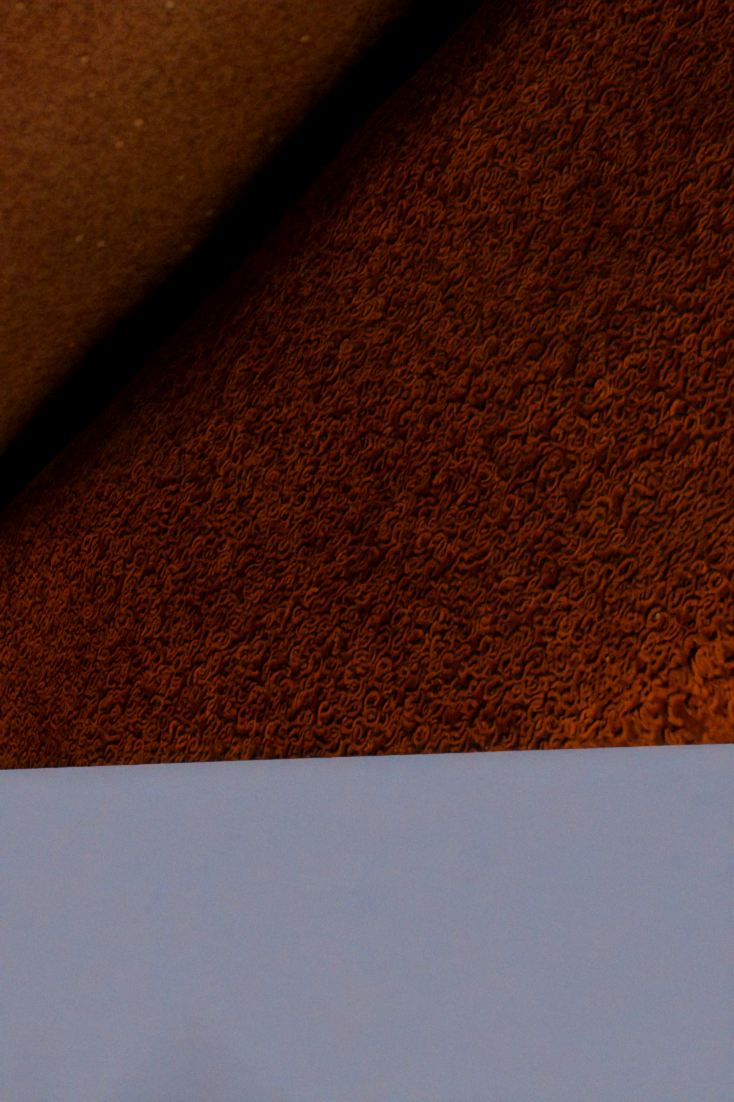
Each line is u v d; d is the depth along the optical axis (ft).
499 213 1.506
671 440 1.336
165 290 1.893
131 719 1.630
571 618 1.351
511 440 1.428
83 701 1.681
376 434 1.526
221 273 1.892
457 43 1.624
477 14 1.626
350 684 1.474
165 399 1.721
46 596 1.765
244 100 1.770
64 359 1.917
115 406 1.800
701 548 1.294
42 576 1.774
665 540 1.316
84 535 1.727
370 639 1.472
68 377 1.939
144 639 1.641
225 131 1.789
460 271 1.519
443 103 1.584
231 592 1.580
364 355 1.558
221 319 1.714
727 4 1.418
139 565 1.663
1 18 1.646
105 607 1.686
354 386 1.554
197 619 1.600
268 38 1.726
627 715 1.315
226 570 1.590
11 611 1.807
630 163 1.432
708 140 1.380
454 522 1.447
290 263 1.663
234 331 1.684
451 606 1.425
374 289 1.578
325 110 1.808
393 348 1.540
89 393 1.955
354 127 1.824
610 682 1.324
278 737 1.512
